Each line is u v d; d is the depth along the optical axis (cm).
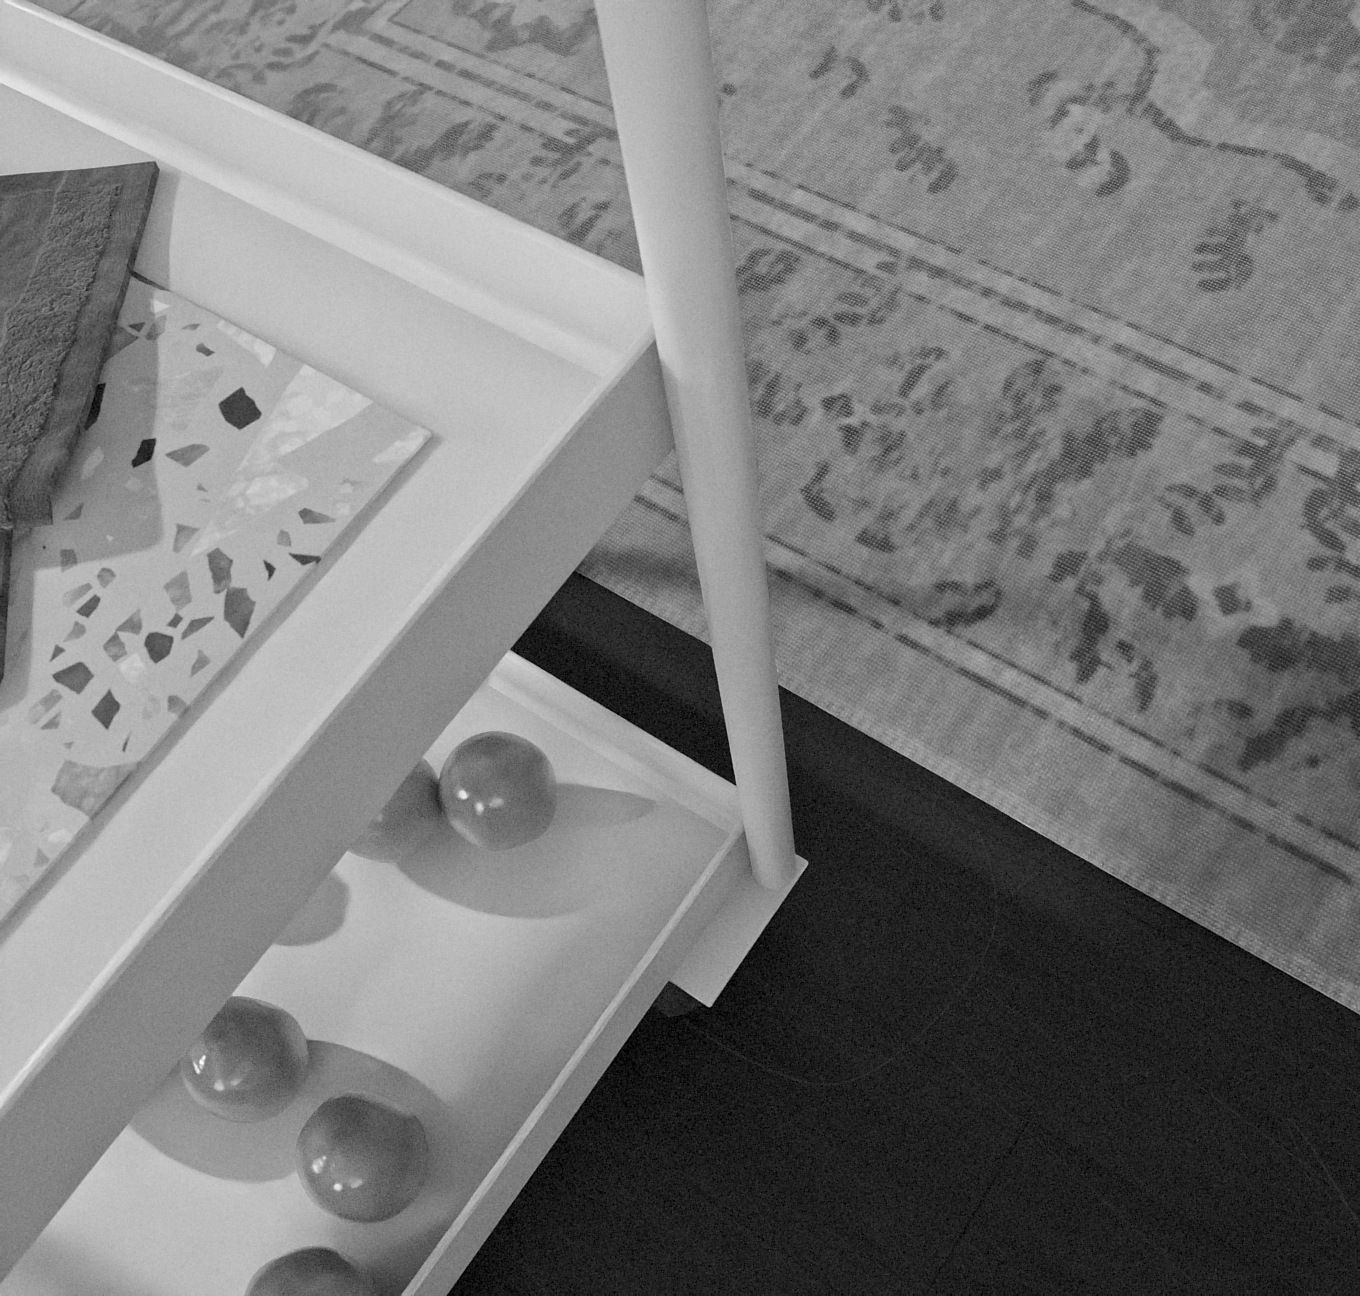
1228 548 89.1
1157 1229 71.9
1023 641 87.7
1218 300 98.2
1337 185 101.9
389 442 41.0
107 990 30.3
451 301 43.5
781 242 105.1
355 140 115.6
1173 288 99.1
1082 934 79.4
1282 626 86.2
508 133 113.9
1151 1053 76.0
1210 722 83.9
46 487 39.9
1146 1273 71.0
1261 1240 71.0
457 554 34.3
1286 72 107.7
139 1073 32.9
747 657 49.4
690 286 33.4
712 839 70.4
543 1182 76.5
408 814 67.5
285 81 120.2
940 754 84.9
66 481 41.8
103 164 48.4
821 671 88.4
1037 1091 75.8
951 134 108.3
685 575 92.7
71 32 46.0
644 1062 78.9
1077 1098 75.4
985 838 82.7
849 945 80.7
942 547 91.5
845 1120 76.2
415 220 42.1
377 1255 63.0
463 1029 67.4
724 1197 75.1
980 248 102.7
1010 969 79.0
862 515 93.3
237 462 41.3
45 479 39.9
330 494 40.4
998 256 102.2
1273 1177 72.3
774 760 57.2
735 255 105.0
